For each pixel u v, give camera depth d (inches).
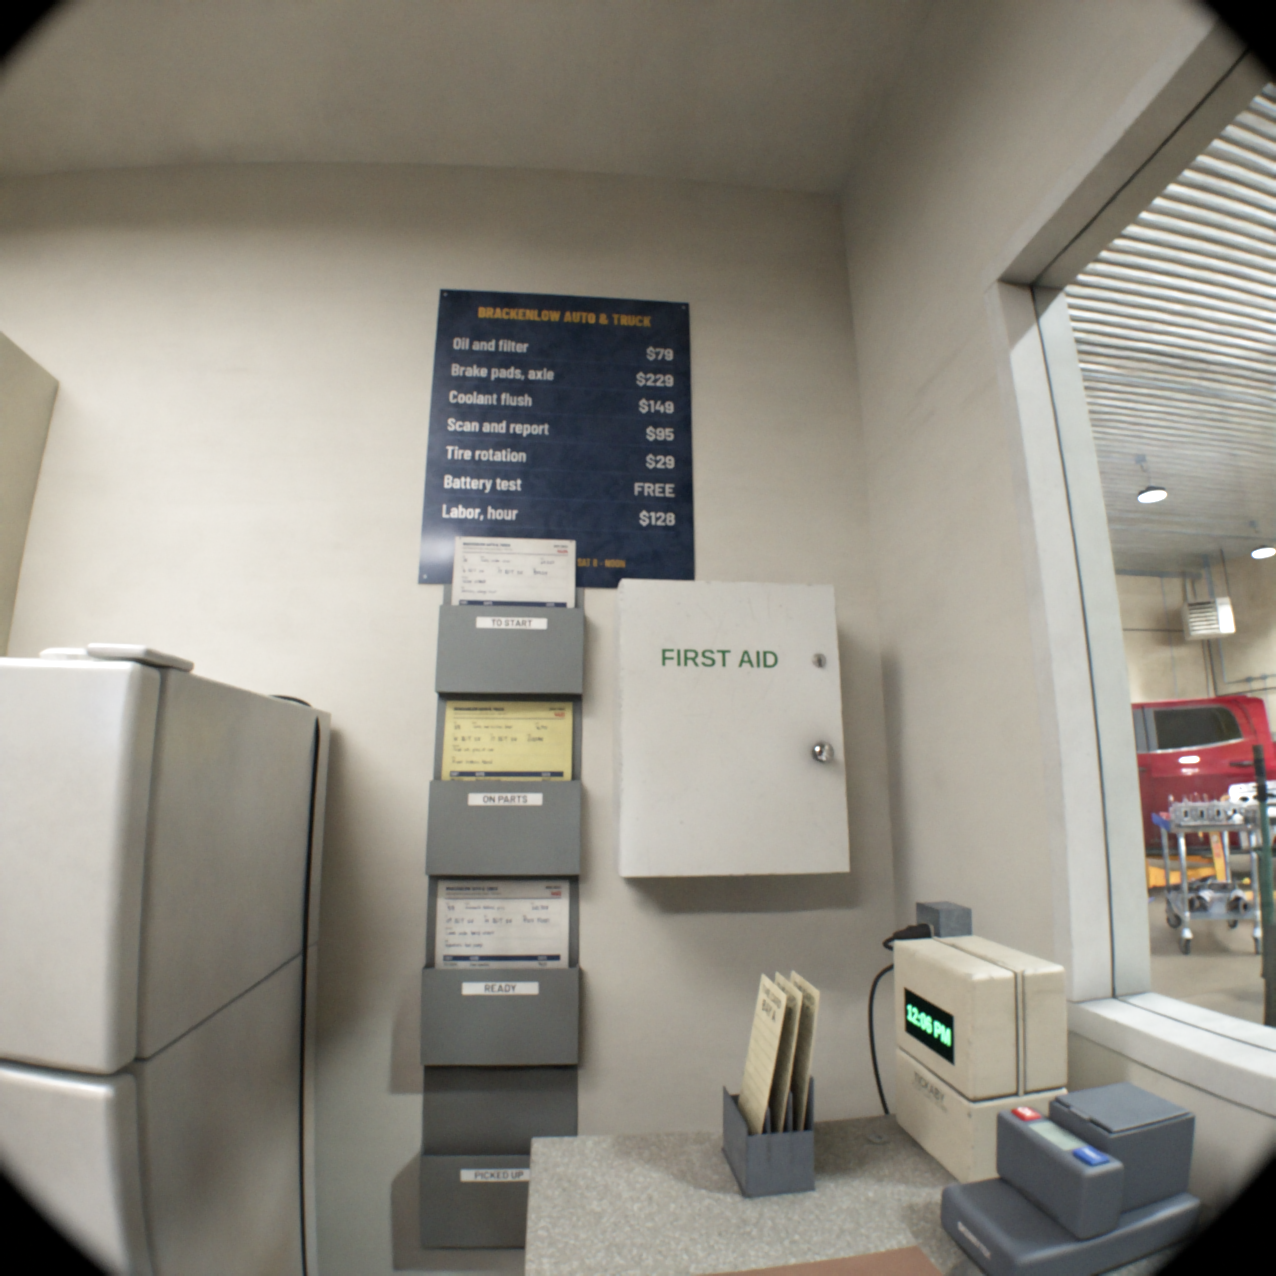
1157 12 24.29
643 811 43.01
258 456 51.24
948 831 42.68
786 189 60.92
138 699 24.39
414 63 48.39
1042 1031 25.73
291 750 39.84
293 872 40.01
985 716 39.33
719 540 53.45
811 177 59.48
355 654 49.06
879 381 53.70
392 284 55.17
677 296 57.44
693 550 52.94
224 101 50.14
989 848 38.34
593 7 44.56
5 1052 21.04
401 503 51.59
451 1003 43.81
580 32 46.43
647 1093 45.07
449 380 53.80
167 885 26.06
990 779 38.60
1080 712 33.18
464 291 55.50
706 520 53.68
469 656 48.41
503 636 48.92
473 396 53.72
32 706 23.59
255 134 53.60
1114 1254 17.98
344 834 46.57
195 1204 25.80
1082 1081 29.35
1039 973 26.21
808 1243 22.04
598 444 53.93
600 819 48.44
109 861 22.88
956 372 42.79
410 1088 43.69
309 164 56.86
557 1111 44.19
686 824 43.10
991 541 39.15
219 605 48.77
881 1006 47.65
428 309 55.01
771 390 56.51
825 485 55.26
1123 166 29.33
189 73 47.22
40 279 52.44
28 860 22.52
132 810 23.82
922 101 45.70
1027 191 35.04
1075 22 29.76
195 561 49.22
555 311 55.90
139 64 45.66
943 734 43.74
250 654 48.32
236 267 54.23
